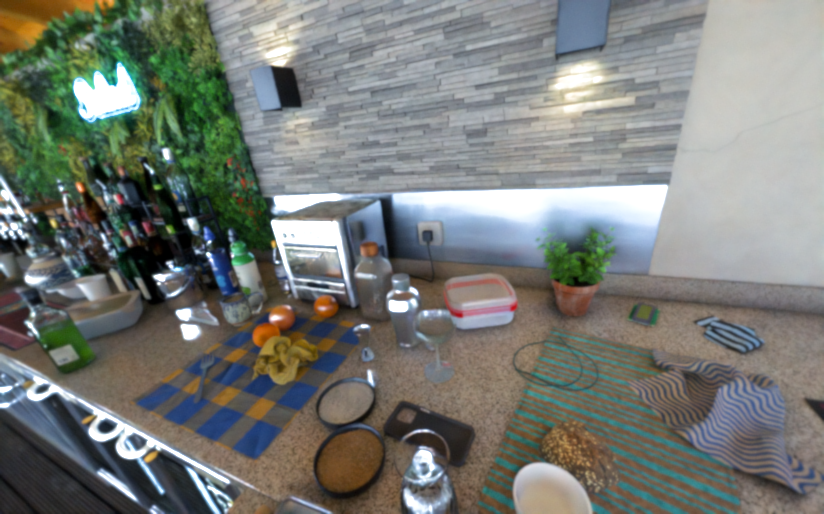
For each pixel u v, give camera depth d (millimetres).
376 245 939
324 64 1052
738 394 559
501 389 691
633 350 748
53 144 1973
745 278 843
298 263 1073
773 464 471
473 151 971
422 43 909
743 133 732
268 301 1211
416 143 1034
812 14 624
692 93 740
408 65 950
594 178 868
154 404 769
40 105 1811
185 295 1224
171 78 1351
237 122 1296
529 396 660
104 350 1023
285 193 1365
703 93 732
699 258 867
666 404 605
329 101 1102
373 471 545
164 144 1514
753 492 462
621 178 842
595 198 904
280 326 970
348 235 989
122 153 1697
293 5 1015
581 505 437
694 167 793
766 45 664
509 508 476
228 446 636
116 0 1322
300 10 1010
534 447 558
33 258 1551
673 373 644
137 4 1300
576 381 680
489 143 945
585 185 885
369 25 948
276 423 675
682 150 789
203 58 1221
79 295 1445
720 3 667
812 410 566
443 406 667
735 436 534
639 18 706
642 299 942
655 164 804
